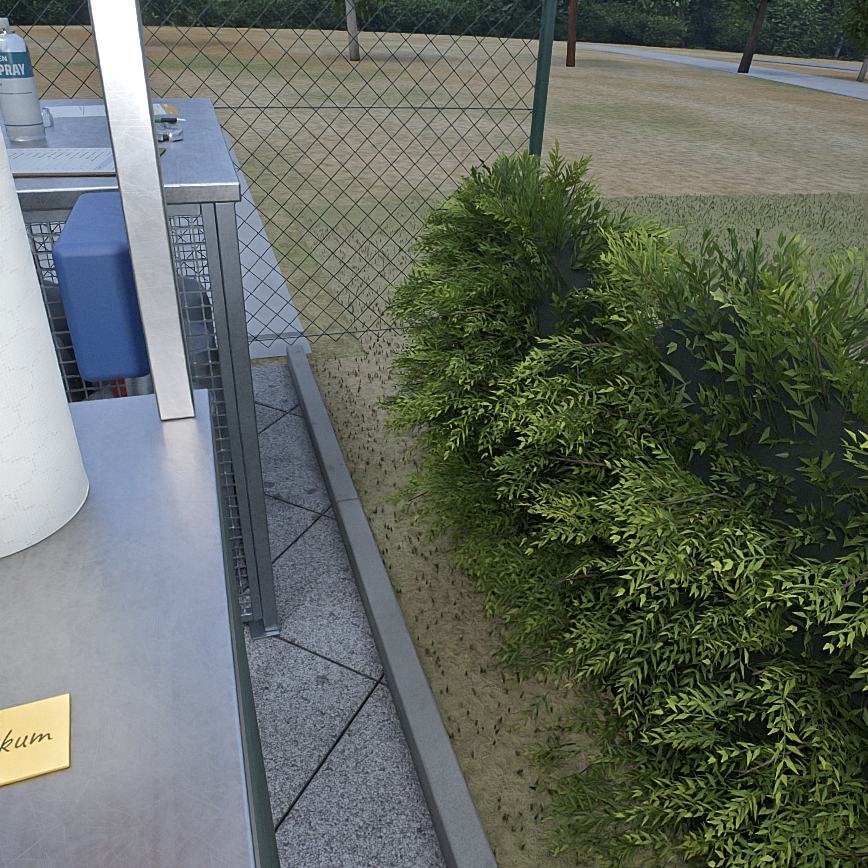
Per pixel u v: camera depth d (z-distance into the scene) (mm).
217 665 312
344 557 1715
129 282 698
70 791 258
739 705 974
